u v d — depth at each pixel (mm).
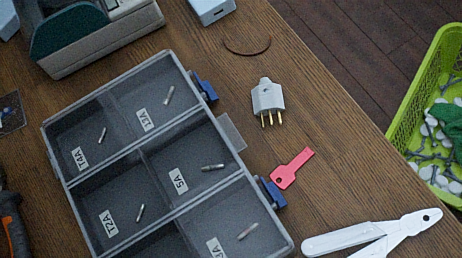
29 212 593
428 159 1430
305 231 528
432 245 499
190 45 657
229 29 657
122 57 668
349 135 565
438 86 1528
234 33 653
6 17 701
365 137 561
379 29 1657
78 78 666
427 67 1372
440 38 1393
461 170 1407
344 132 568
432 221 500
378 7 1694
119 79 653
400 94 1544
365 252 497
